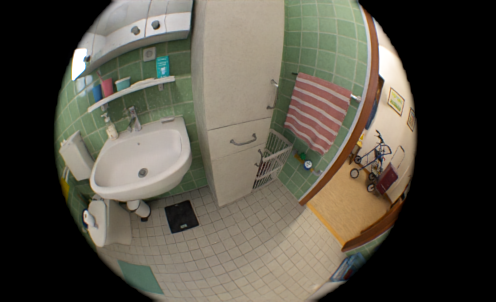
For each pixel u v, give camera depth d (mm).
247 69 370
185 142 444
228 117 449
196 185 1092
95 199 298
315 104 568
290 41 644
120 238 286
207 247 623
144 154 508
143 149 500
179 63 481
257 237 723
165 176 300
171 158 534
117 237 255
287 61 764
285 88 890
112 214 357
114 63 255
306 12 356
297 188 999
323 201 940
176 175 331
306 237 640
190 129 739
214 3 172
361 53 210
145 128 518
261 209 962
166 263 382
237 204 1009
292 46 654
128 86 341
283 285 244
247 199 1058
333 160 624
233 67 343
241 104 445
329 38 359
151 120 565
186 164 369
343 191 976
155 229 641
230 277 386
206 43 257
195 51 364
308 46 536
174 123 570
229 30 256
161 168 477
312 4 256
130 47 239
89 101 225
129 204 570
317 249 484
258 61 368
